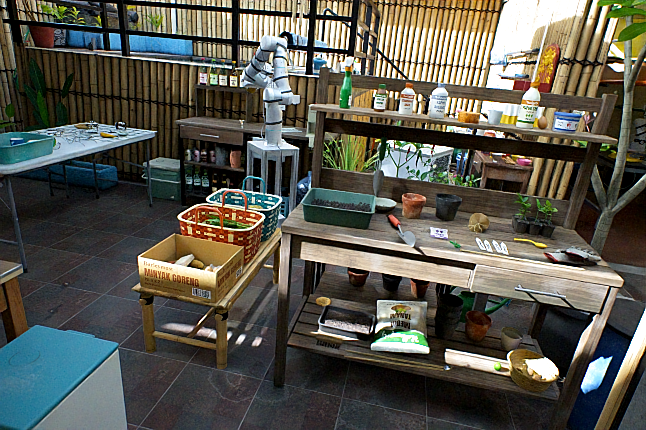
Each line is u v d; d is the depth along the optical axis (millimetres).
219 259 2175
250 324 2419
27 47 4389
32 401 1045
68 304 2447
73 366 1168
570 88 3197
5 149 2429
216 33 7085
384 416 1873
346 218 1697
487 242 1696
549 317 2259
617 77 6083
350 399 1949
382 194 2094
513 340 1973
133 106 4383
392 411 1904
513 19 5152
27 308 2379
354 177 2094
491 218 1993
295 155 3163
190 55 7109
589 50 3105
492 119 1785
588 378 1790
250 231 2180
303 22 6709
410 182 2044
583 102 1772
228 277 1989
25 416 1003
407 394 2011
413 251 1604
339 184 2123
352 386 2028
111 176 4428
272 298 2698
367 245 1635
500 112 1768
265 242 2561
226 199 2765
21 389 1077
